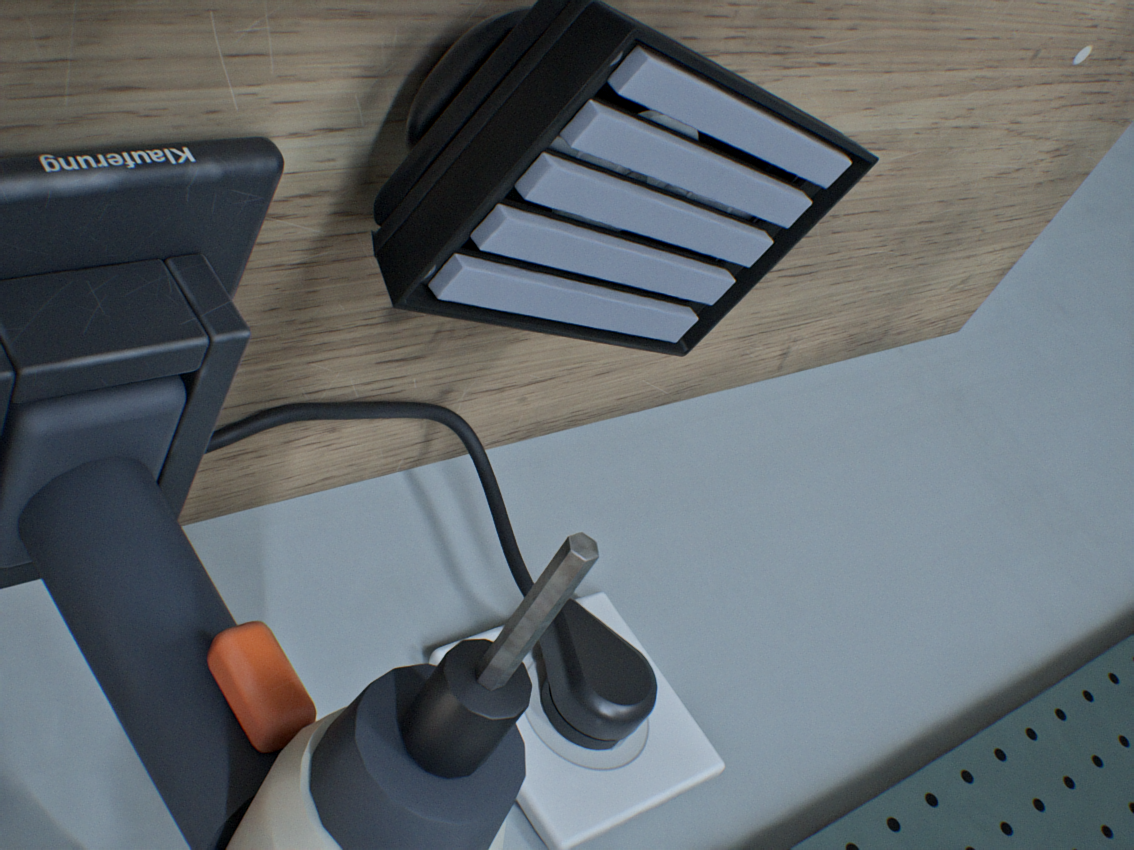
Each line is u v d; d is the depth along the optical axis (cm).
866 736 58.2
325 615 50.7
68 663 44.9
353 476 54.4
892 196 62.3
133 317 33.9
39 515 34.2
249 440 48.1
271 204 39.2
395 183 36.1
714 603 59.6
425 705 24.9
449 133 35.2
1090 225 102.7
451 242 34.8
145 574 33.2
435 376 52.0
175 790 30.9
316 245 41.9
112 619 32.7
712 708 55.7
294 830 26.3
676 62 35.1
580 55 32.8
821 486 67.9
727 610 59.6
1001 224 72.8
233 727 30.9
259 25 33.7
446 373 52.3
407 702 26.3
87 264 34.3
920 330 78.5
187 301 35.2
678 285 43.5
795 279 63.4
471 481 58.2
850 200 60.2
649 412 66.0
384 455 54.5
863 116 54.9
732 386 69.1
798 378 73.0
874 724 58.9
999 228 73.1
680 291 43.9
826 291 66.5
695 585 59.8
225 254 37.1
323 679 48.9
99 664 32.9
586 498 60.4
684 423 66.5
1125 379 89.1
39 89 31.3
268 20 33.7
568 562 22.2
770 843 52.4
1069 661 67.4
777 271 61.6
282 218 40.0
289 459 50.7
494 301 38.2
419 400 52.7
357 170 40.2
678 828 51.1
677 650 56.9
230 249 37.1
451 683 24.2
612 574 58.1
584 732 49.2
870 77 52.7
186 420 36.6
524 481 59.5
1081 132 69.2
